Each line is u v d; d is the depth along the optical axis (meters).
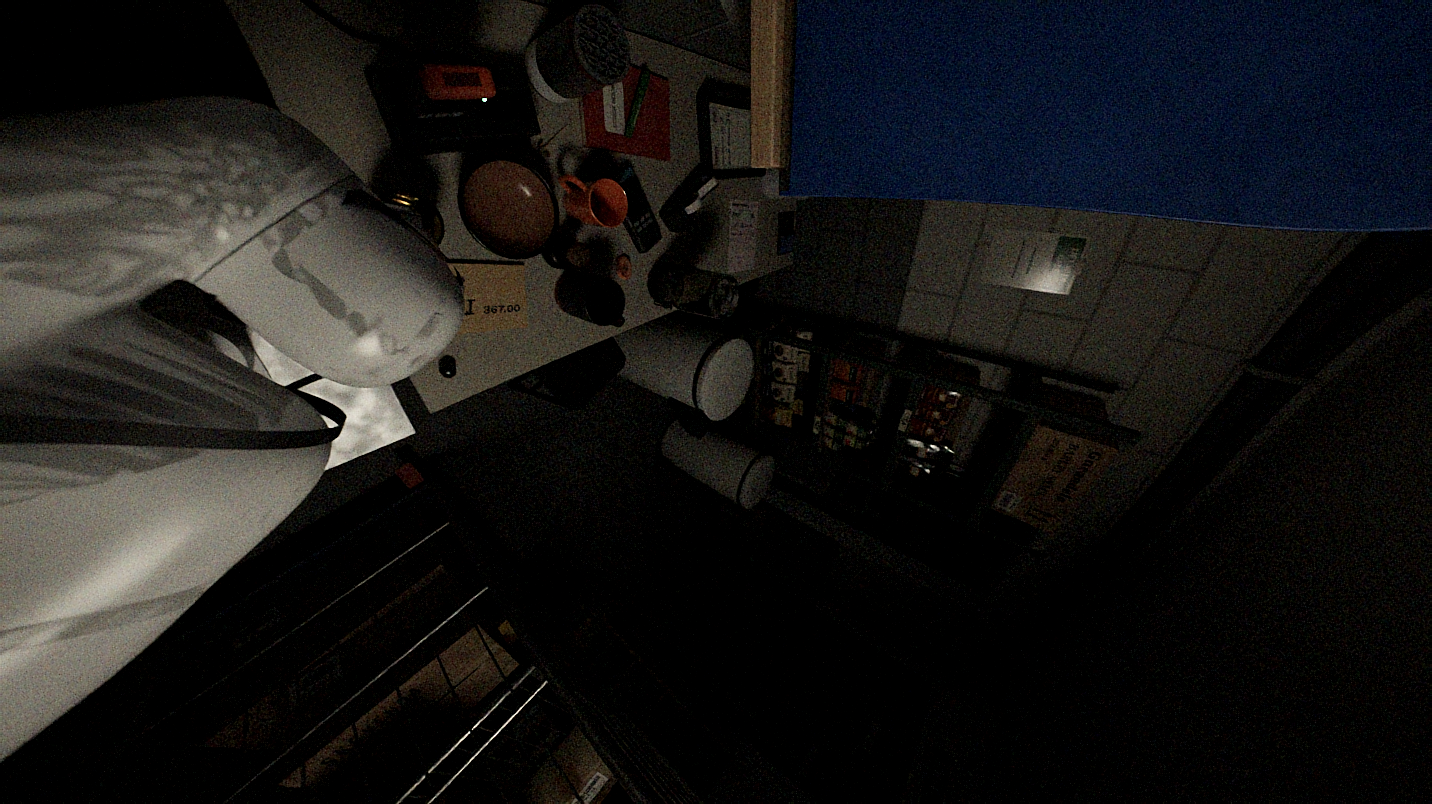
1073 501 1.099
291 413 0.125
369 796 0.444
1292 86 0.100
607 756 0.492
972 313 1.349
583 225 0.629
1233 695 0.746
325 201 0.111
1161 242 0.910
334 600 0.713
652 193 0.729
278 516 0.121
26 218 0.067
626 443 1.937
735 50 0.702
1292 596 0.709
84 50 0.420
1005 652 1.939
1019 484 1.202
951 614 2.093
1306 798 0.596
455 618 0.755
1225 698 0.759
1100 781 0.994
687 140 0.757
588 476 1.778
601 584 2.128
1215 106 0.112
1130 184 0.138
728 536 3.078
